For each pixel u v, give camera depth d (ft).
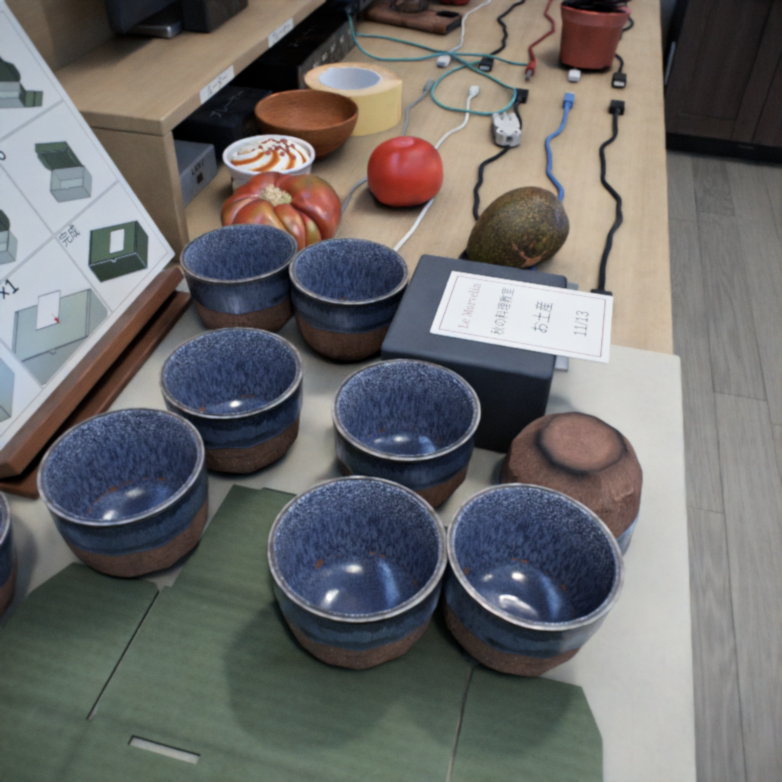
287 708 1.262
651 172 2.978
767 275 7.118
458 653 1.345
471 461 1.706
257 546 1.507
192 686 1.286
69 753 1.198
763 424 5.588
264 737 1.225
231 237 2.021
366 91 3.096
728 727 3.883
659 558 1.519
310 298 1.783
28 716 1.240
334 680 1.301
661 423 1.813
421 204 2.734
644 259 2.491
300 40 3.570
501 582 1.424
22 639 1.342
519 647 1.179
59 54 2.376
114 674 1.299
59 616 1.379
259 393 1.755
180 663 1.317
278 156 2.589
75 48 2.445
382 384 1.620
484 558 1.422
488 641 1.203
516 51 4.033
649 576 1.486
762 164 8.938
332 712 1.259
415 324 1.668
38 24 2.259
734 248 7.468
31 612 1.383
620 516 1.412
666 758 1.223
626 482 1.402
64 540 1.383
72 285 1.840
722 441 5.445
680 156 9.037
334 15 3.883
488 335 1.641
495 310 1.710
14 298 1.692
